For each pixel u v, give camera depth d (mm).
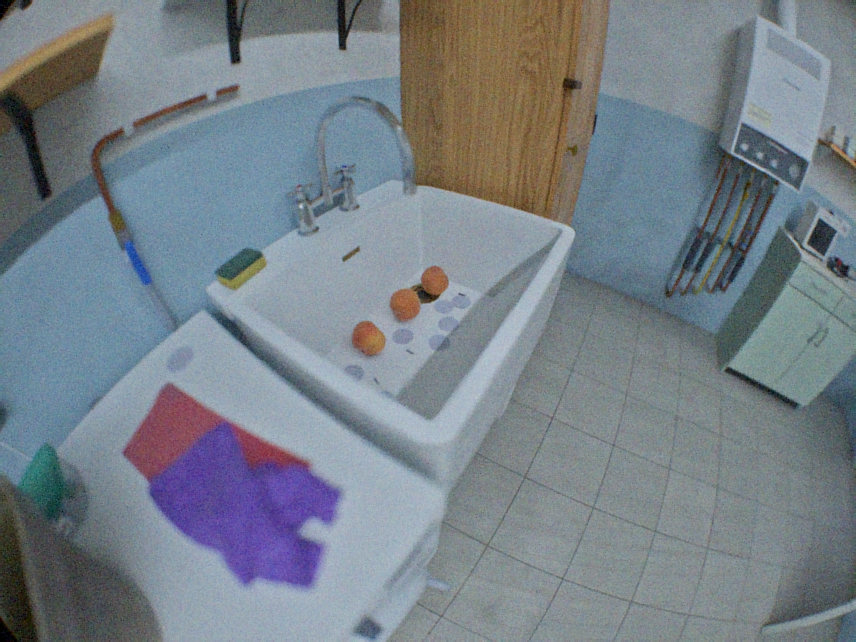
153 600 162
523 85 626
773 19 416
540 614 729
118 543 195
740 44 642
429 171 927
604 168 1546
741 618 481
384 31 622
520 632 686
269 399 391
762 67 554
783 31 356
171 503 231
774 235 1112
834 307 776
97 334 355
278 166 598
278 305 608
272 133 544
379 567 254
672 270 1649
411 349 827
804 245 855
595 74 798
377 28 599
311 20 452
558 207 956
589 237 1859
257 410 377
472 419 421
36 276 215
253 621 187
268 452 335
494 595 793
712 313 1617
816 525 618
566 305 1831
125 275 385
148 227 398
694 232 1438
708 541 806
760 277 1228
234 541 215
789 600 406
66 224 247
